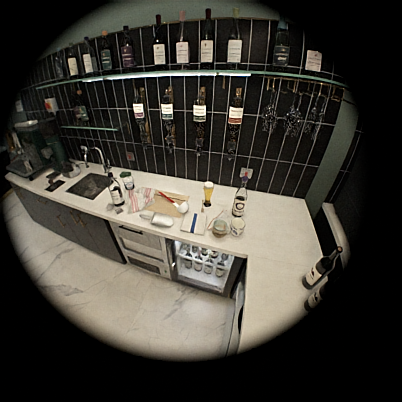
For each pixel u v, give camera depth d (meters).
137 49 1.030
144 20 0.922
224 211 1.129
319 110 0.883
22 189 1.593
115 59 1.110
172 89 1.098
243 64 0.900
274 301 0.656
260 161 1.179
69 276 1.563
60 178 1.548
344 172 1.004
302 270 0.762
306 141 1.001
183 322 1.258
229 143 1.086
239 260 0.979
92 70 1.041
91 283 1.523
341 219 0.949
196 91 1.068
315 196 1.177
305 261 0.801
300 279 0.724
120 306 1.358
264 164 1.181
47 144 1.471
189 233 1.001
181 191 1.344
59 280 1.510
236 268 1.036
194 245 0.973
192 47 0.933
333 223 0.994
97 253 1.818
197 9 0.814
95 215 1.184
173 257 1.210
